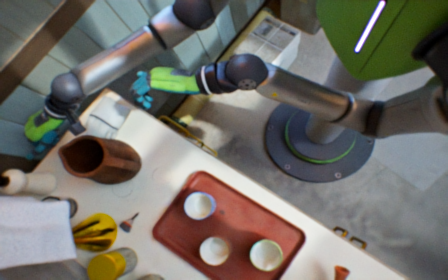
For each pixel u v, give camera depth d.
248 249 0.721
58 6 0.771
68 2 0.784
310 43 1.686
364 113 0.608
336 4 0.462
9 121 0.872
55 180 0.827
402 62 0.400
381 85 0.683
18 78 0.803
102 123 0.818
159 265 0.748
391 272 0.669
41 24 0.765
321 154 1.396
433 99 0.368
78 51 0.907
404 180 1.447
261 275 0.703
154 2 1.034
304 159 1.461
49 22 0.776
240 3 1.513
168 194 0.787
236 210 0.746
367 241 1.409
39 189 0.785
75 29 0.853
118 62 0.623
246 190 0.759
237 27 1.650
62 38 0.838
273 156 1.522
